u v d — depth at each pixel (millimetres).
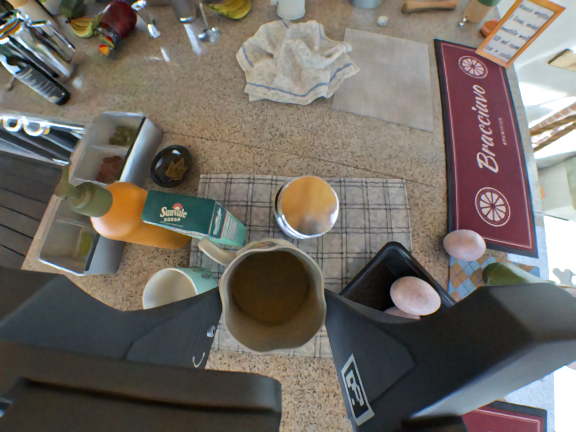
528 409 275
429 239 367
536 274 336
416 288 274
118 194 224
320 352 320
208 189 406
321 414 295
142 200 243
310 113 452
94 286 363
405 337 50
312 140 432
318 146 428
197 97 479
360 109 448
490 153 408
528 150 412
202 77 498
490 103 446
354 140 429
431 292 271
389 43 510
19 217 1414
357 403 72
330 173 410
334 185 399
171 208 213
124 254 380
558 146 1068
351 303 93
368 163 414
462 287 338
